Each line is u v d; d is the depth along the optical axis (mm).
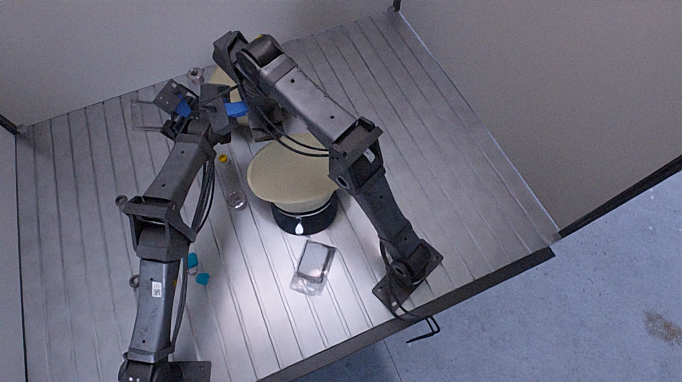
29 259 906
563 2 675
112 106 1113
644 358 1549
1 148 994
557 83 760
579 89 715
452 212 946
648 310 1634
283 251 907
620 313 1632
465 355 1570
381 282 861
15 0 800
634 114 628
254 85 644
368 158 614
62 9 857
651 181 627
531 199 958
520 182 980
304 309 847
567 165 818
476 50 968
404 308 845
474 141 1050
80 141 1059
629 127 645
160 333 672
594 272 1714
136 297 870
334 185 857
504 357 1563
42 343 820
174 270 691
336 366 1559
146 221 685
